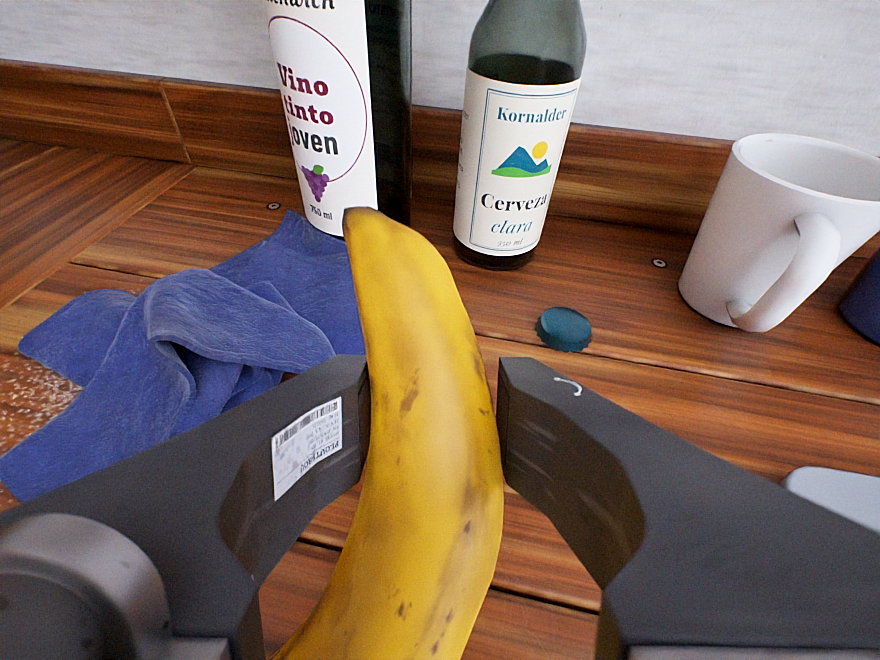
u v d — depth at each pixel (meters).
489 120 0.220
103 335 0.212
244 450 0.067
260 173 0.373
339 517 0.170
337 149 0.234
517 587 0.156
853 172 0.226
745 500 0.056
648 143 0.291
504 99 0.210
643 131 0.294
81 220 0.313
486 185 0.244
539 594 0.155
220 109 0.338
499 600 0.152
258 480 0.069
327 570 0.157
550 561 0.162
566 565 0.161
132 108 0.353
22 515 0.052
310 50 0.201
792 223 0.199
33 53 0.355
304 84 0.213
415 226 0.324
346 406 0.092
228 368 0.177
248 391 0.200
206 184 0.358
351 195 0.254
